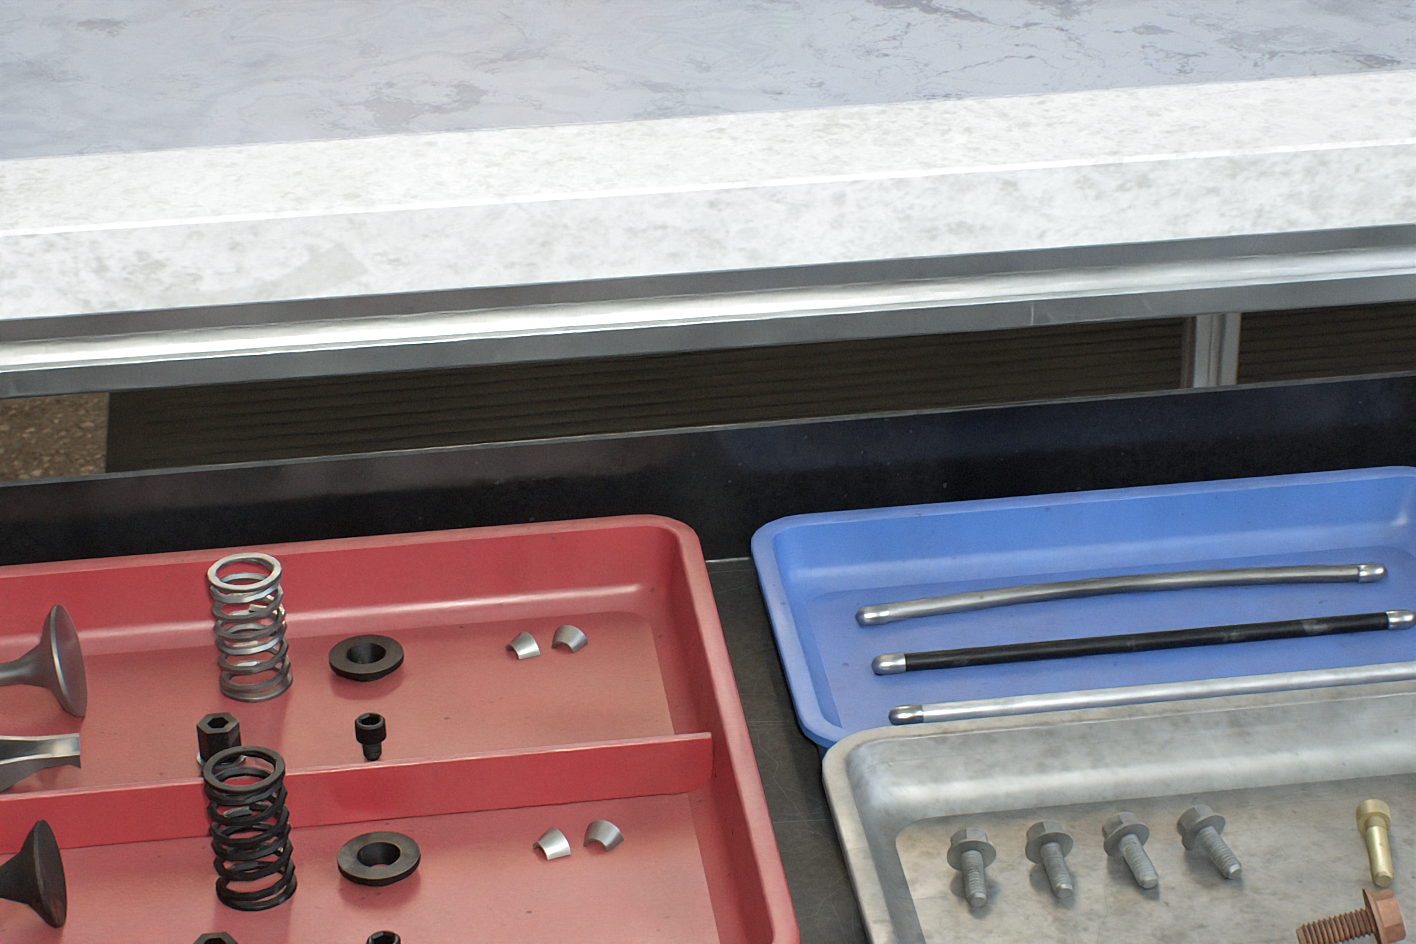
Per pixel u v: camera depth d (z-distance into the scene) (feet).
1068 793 2.935
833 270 3.538
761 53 3.780
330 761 3.098
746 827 2.843
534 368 9.743
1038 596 3.326
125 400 9.617
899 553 3.385
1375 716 2.967
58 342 3.498
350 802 2.991
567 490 3.386
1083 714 2.942
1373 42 3.768
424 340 3.522
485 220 3.424
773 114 3.614
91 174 3.501
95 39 3.873
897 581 3.378
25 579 3.271
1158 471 3.470
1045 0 3.922
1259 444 3.471
